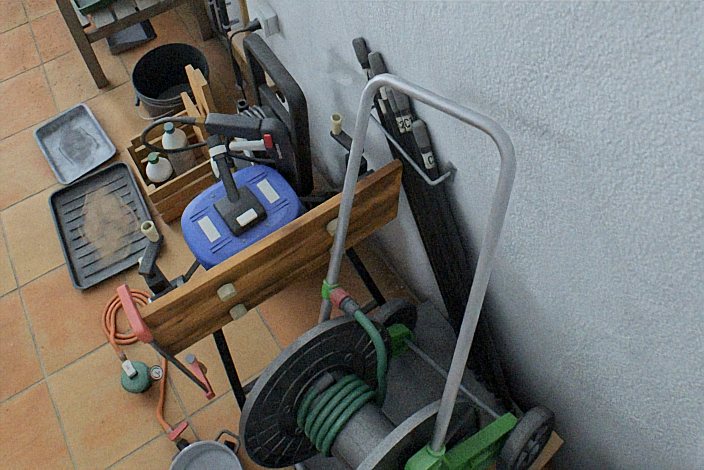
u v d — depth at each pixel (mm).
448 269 1209
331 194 1312
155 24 2509
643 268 742
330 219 1118
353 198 1122
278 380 971
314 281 1716
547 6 708
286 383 991
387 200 1241
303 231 1077
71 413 1384
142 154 1886
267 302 1659
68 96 2192
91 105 2167
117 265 1705
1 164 1944
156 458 1325
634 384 873
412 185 1200
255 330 1595
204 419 1406
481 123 789
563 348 1039
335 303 1018
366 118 985
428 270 1494
